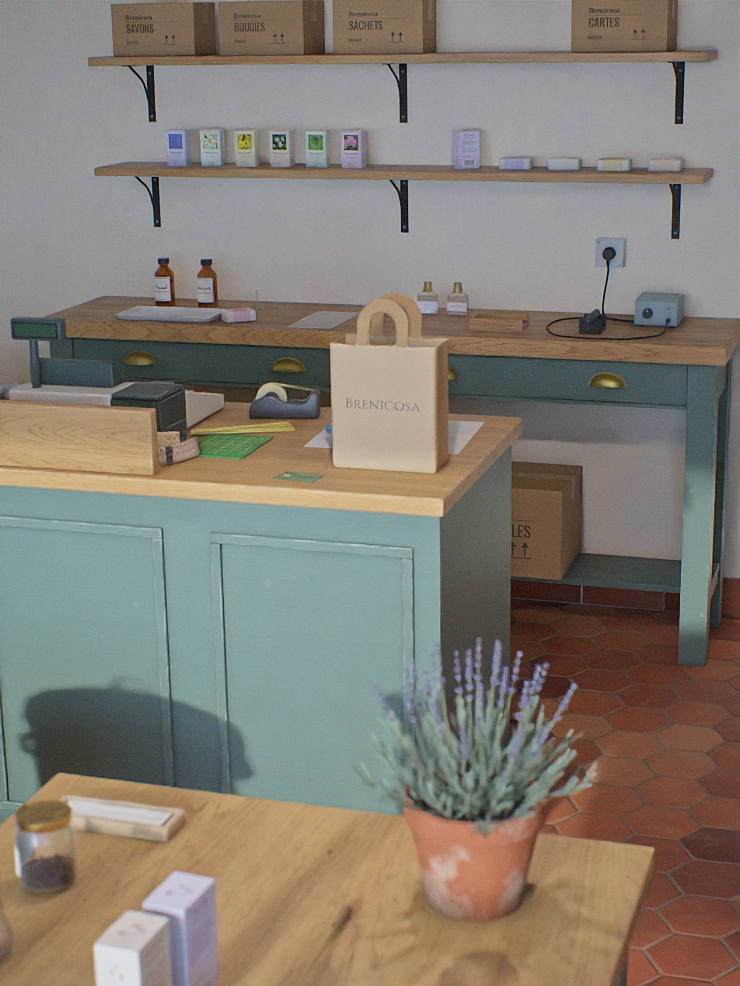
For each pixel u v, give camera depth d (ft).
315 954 6.124
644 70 15.810
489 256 16.704
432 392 10.510
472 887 6.256
